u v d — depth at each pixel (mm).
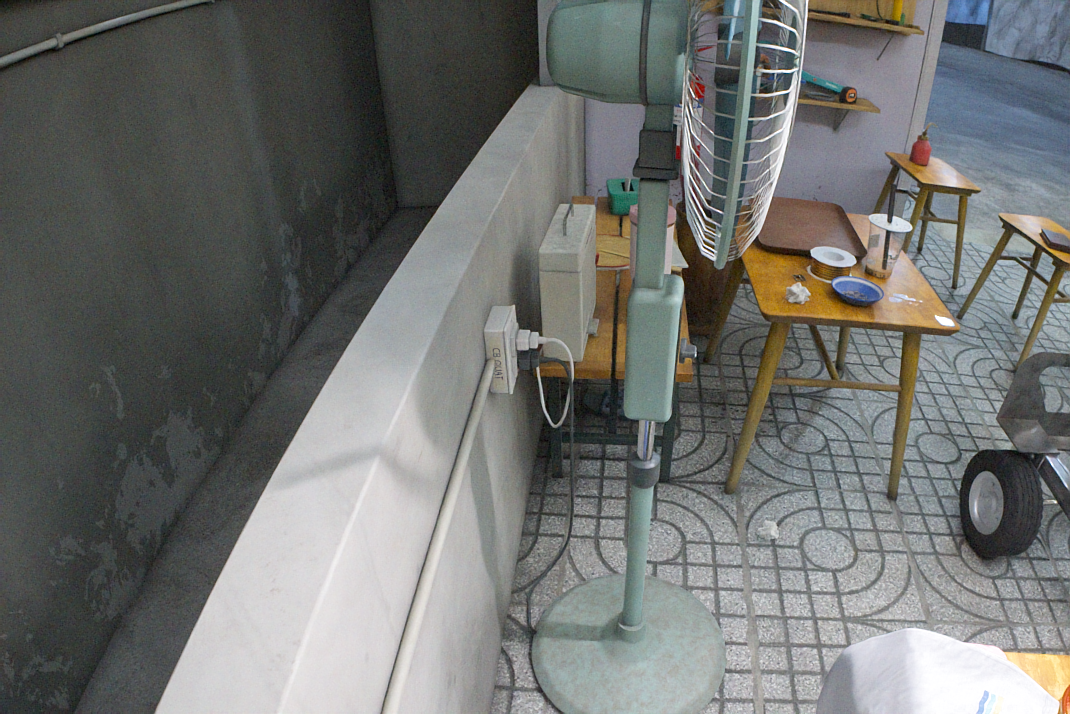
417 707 765
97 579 1296
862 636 1339
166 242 1423
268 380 2016
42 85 925
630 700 1216
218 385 1737
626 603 1197
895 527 1548
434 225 990
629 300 754
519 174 1217
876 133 2523
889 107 2429
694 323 2096
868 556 1487
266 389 1986
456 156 2828
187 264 1522
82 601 1248
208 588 1447
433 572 760
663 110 606
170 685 442
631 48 530
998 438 1786
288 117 1893
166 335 1479
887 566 1466
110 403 1305
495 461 1182
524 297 1386
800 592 1422
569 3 533
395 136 2763
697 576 1458
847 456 1726
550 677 1258
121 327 1310
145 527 1462
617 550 1512
